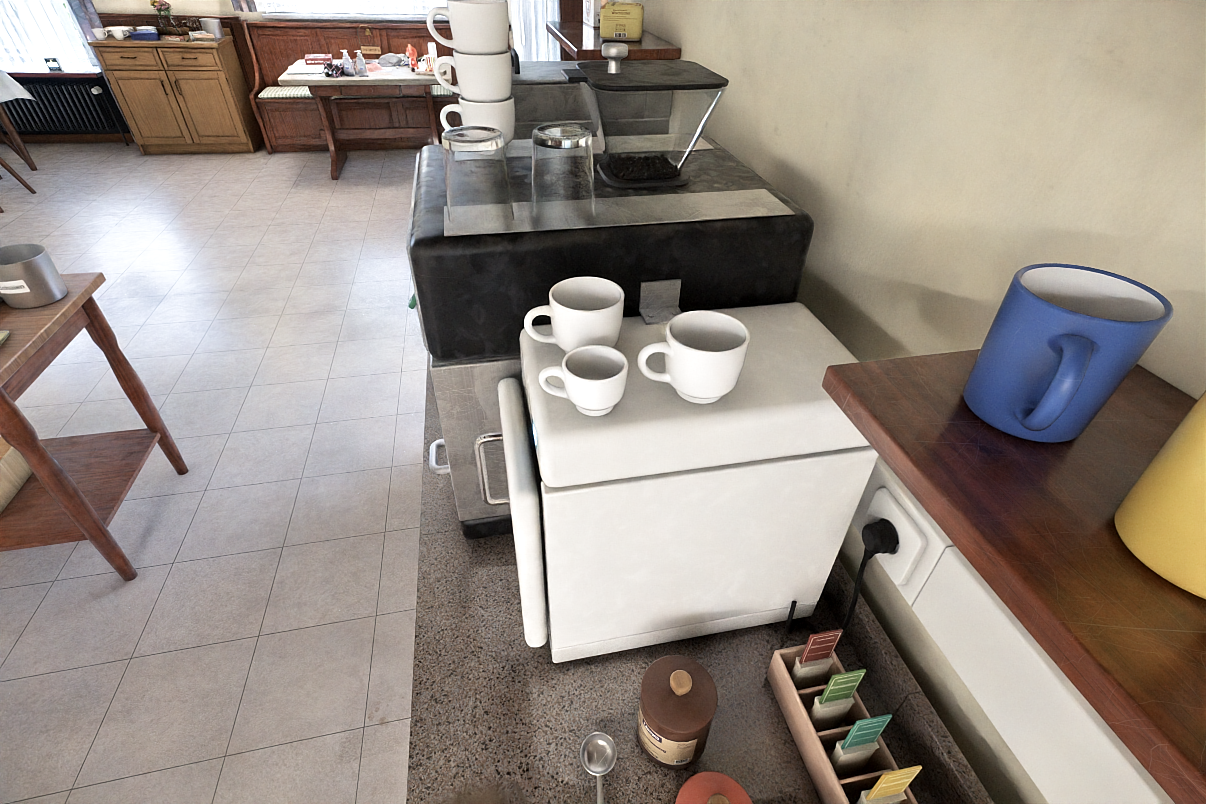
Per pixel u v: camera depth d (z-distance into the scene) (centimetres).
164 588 190.5
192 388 272.2
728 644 81.9
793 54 92.0
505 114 85.0
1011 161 57.2
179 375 279.8
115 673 169.2
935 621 64.9
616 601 72.2
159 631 179.1
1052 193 53.6
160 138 529.9
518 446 64.3
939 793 67.8
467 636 82.1
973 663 60.3
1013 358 38.3
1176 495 30.1
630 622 75.7
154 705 162.5
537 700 75.5
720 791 61.2
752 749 71.5
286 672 169.7
